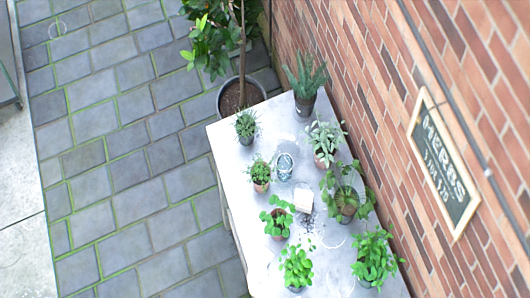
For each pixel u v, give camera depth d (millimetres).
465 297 1966
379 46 2138
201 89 3828
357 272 2250
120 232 3401
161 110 3764
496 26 1421
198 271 3304
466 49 1577
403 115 2085
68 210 3455
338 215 2384
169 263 3321
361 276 2229
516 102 1419
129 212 3453
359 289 2410
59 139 3660
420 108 1915
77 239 3377
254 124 2655
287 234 2390
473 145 1506
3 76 3661
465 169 1736
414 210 2205
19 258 3324
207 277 3288
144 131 3689
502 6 1378
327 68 2804
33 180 3535
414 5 1799
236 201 2575
